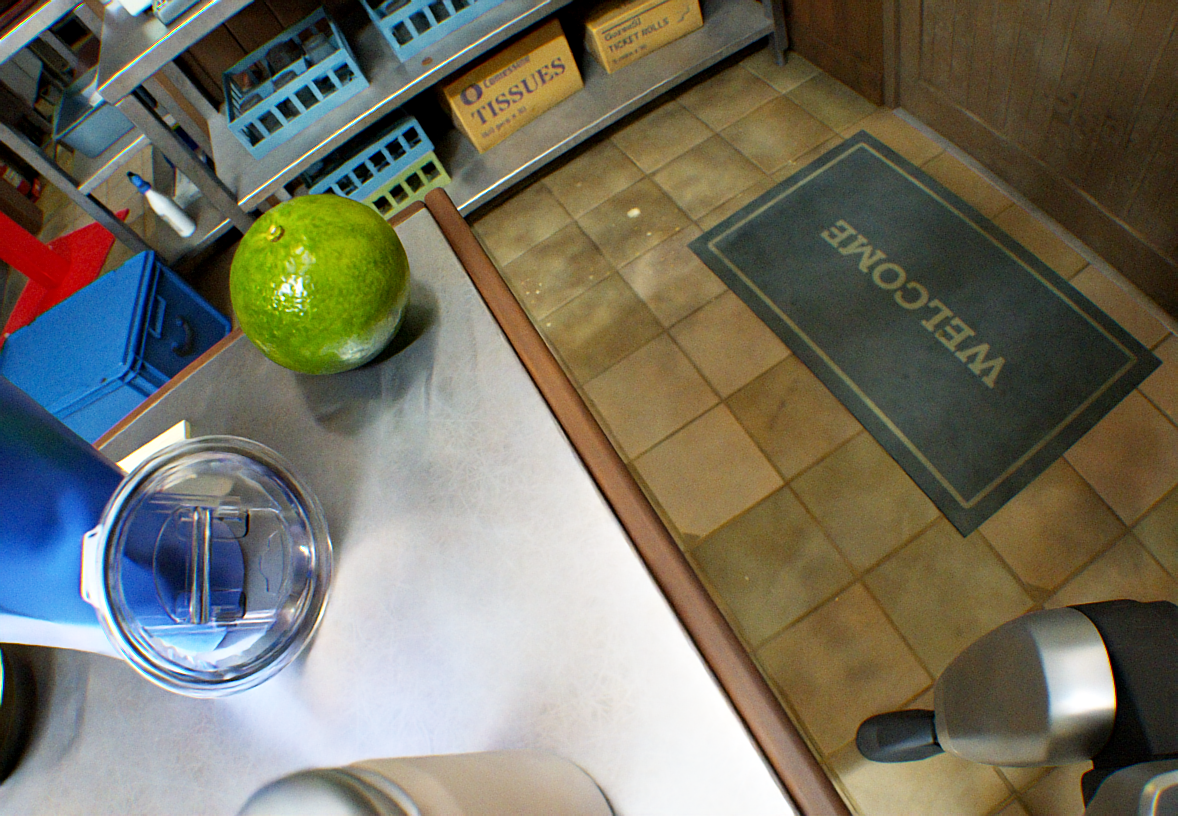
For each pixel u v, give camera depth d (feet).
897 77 4.567
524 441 0.851
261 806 0.362
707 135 5.256
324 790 0.359
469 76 4.717
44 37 6.039
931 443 3.664
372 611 0.811
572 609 0.739
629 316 4.693
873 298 4.167
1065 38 3.096
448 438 0.889
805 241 4.509
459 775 0.459
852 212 4.499
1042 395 3.563
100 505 0.680
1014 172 4.080
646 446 4.224
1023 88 3.597
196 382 1.110
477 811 0.430
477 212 5.644
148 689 0.862
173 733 0.819
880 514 3.606
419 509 0.855
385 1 4.710
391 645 0.783
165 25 3.301
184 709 0.830
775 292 4.405
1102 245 3.706
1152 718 0.989
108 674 0.897
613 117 5.053
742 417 4.113
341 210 0.842
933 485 3.561
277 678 0.809
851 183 4.610
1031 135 3.776
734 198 4.880
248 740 0.782
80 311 5.224
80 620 0.668
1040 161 3.826
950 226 4.219
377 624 0.801
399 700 0.750
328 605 0.833
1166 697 1.006
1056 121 3.518
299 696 0.789
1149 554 3.041
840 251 4.392
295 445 0.969
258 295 0.809
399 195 5.306
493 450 0.859
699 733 0.643
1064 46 3.133
